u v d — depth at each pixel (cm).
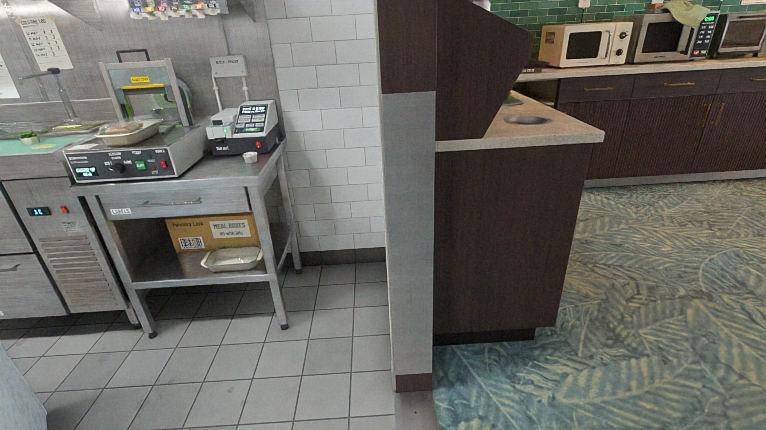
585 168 130.0
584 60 265.1
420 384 144.1
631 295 189.1
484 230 139.5
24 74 173.9
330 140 193.3
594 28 256.2
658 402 137.0
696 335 164.0
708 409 133.7
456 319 158.1
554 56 272.4
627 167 292.5
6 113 179.5
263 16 167.0
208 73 176.6
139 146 136.7
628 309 180.4
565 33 257.0
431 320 130.0
